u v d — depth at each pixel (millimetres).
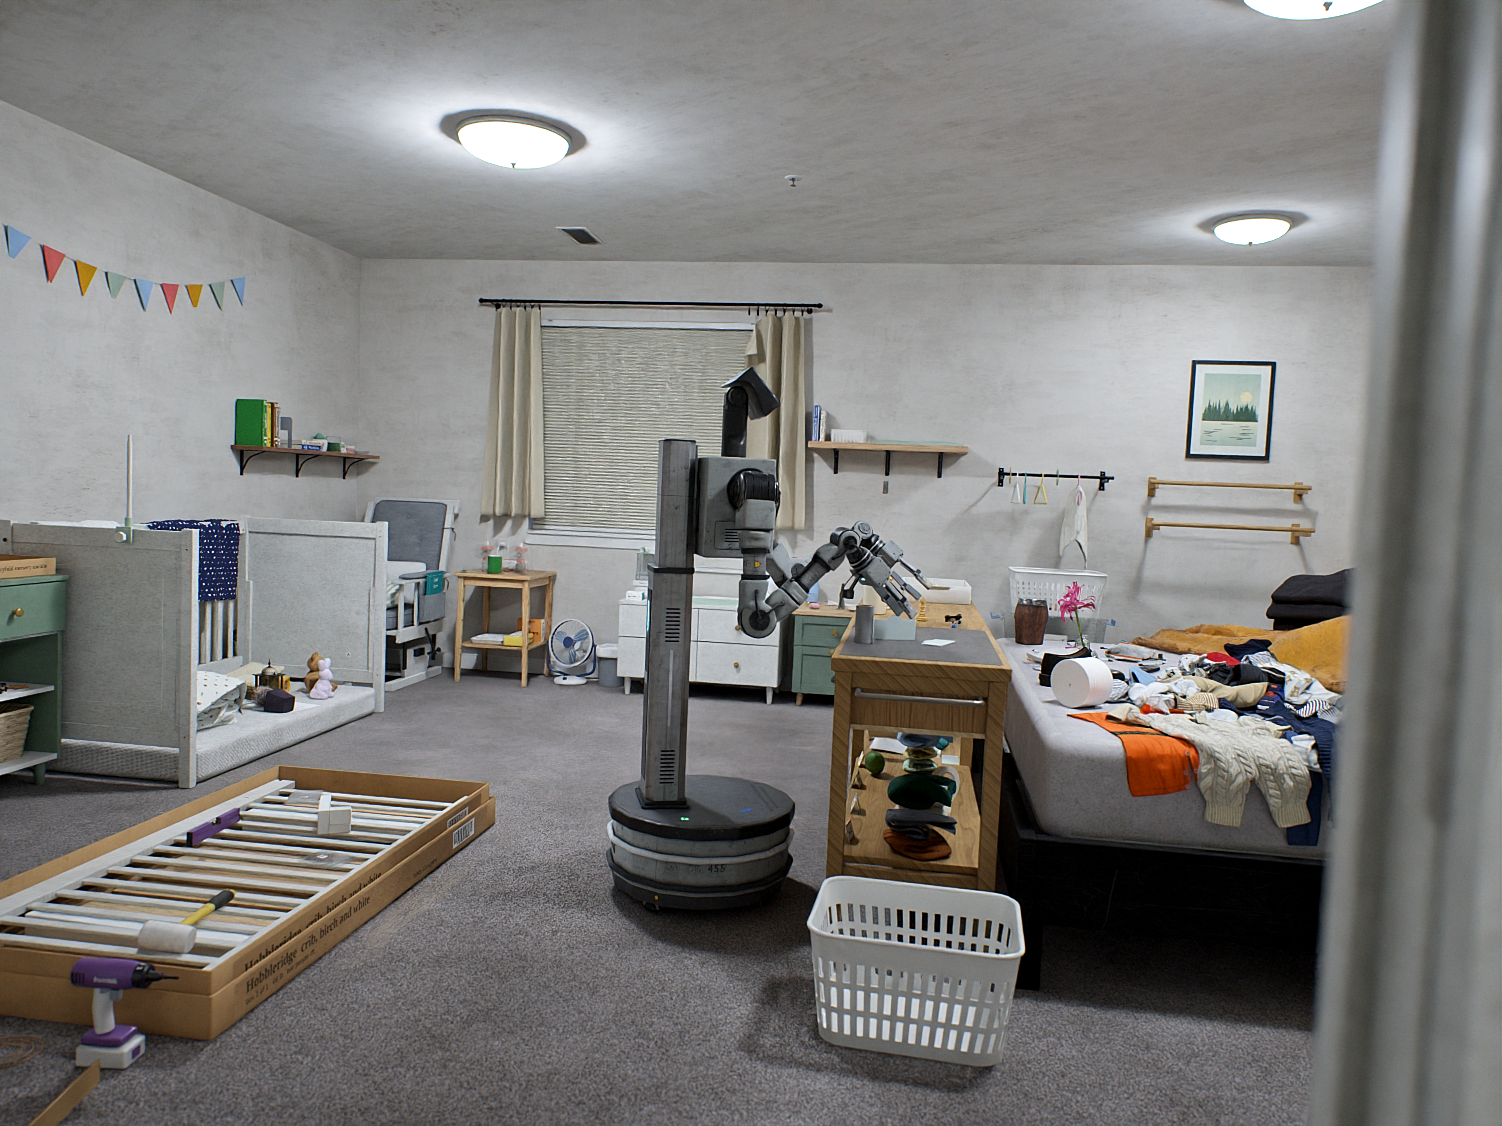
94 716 3838
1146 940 2803
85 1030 2139
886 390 5979
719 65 3292
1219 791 2427
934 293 5910
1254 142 3779
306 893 2830
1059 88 3362
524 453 6262
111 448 4516
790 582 2759
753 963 2564
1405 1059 453
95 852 2818
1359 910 485
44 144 4102
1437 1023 425
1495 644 389
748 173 4385
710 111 3691
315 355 5994
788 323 5894
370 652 5121
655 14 2959
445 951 2560
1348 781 494
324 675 4763
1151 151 3916
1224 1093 2082
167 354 4821
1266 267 5638
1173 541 5783
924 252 5644
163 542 3753
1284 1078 2148
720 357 6170
